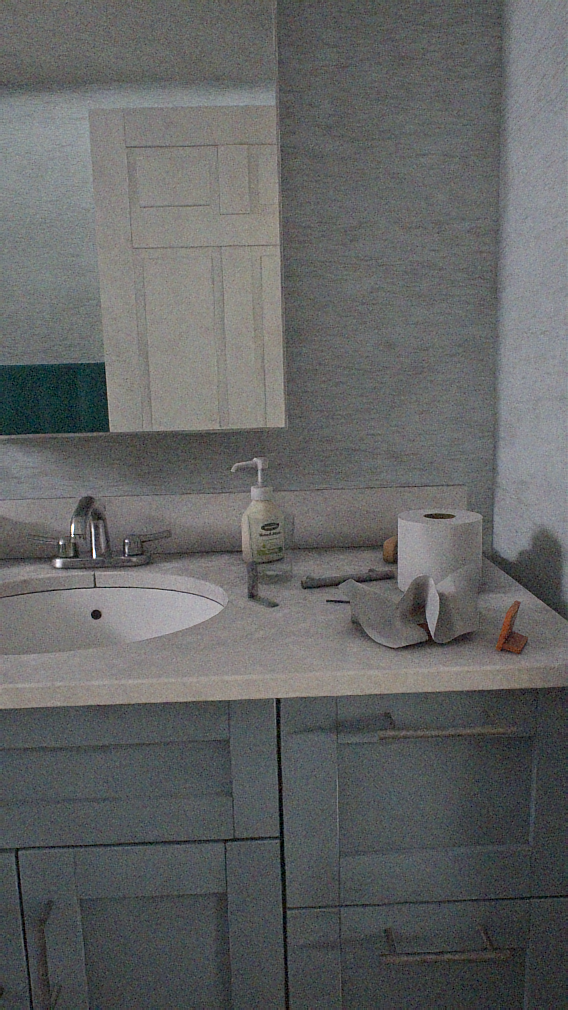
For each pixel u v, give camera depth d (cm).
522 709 69.9
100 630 107.0
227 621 82.6
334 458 117.6
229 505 116.2
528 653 70.3
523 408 103.9
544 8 91.8
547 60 91.4
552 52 89.8
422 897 73.1
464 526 87.4
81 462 116.6
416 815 72.4
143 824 70.9
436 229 111.9
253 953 73.6
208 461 117.1
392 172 110.3
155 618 105.5
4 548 116.4
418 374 115.7
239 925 73.0
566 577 90.8
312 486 118.3
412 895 73.1
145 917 73.4
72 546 109.8
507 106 106.4
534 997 75.5
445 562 87.8
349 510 116.9
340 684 67.2
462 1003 76.3
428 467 118.3
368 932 73.7
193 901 73.3
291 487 118.2
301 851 71.9
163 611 105.0
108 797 71.2
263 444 116.9
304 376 115.2
